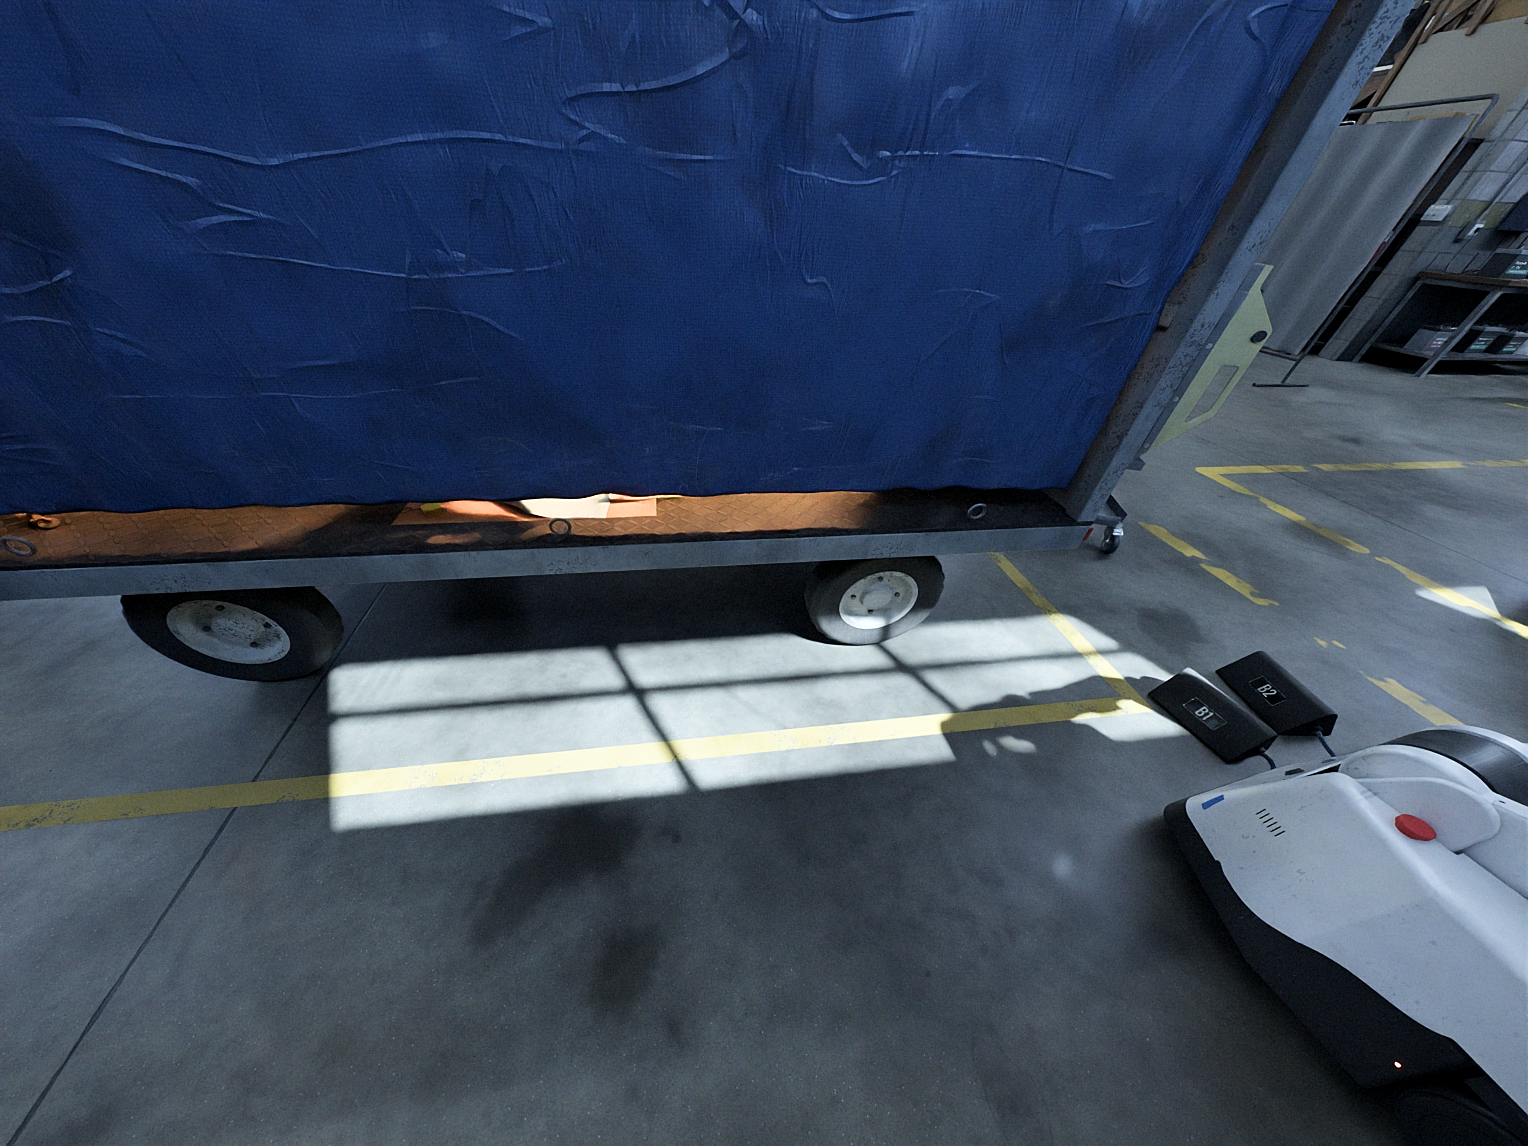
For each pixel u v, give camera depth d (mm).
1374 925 746
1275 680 1402
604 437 940
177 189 635
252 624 1219
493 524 1071
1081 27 652
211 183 635
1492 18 4430
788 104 664
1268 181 782
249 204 655
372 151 637
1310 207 4060
